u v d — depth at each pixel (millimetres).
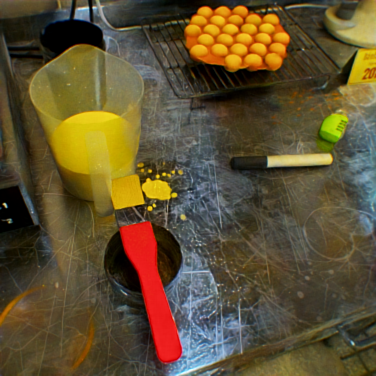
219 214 451
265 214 454
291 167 502
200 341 361
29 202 379
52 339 356
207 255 417
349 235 441
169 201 459
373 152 526
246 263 413
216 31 600
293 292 395
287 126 550
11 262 401
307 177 492
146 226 362
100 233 427
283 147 523
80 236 424
